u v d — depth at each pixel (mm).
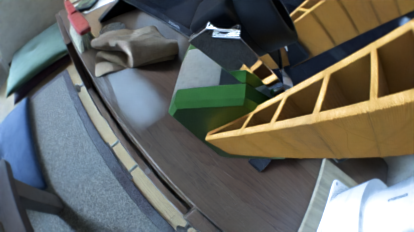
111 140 644
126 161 616
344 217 161
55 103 659
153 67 311
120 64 293
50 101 658
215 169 235
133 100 267
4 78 619
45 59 653
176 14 271
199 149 246
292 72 195
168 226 519
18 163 406
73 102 686
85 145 601
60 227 405
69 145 582
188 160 235
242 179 233
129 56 300
